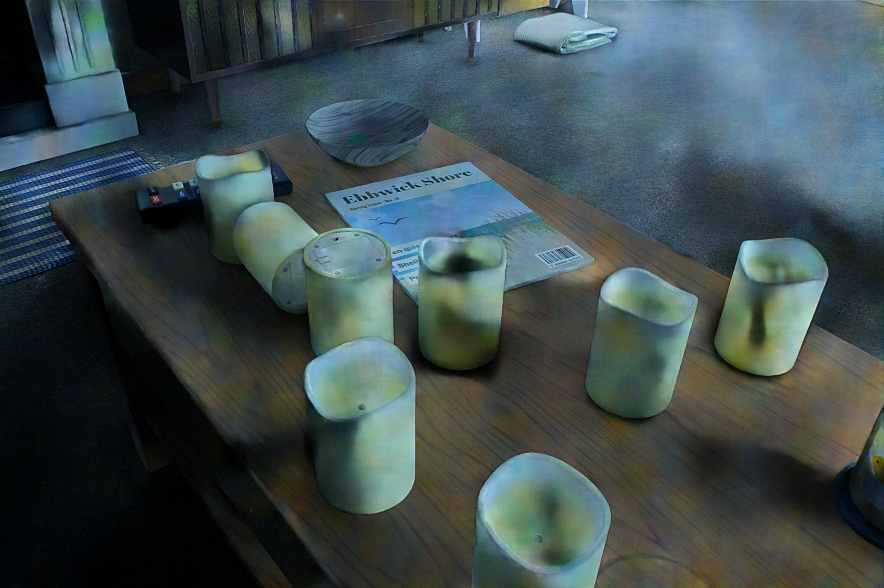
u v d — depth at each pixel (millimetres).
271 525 679
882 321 1516
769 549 536
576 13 3286
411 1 2371
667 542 540
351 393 552
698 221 1830
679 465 600
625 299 647
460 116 2326
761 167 2087
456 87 2529
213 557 1038
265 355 699
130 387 1059
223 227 795
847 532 549
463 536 542
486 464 598
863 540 543
